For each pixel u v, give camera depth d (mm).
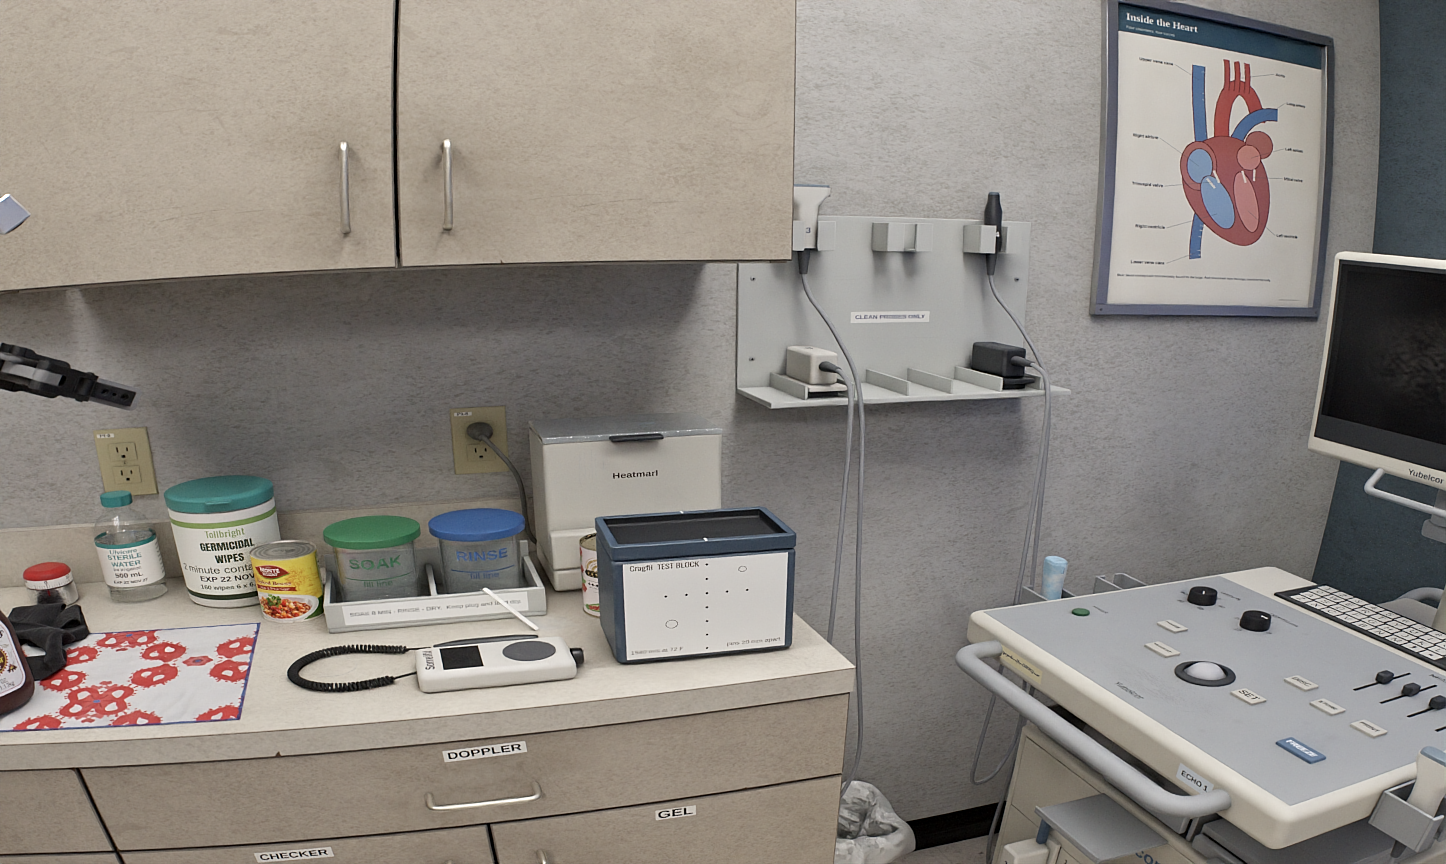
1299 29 1505
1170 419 1682
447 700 942
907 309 1455
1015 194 1450
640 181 992
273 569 1092
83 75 789
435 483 1340
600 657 1051
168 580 1237
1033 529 1668
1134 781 877
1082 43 1397
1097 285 1528
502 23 895
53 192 819
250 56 834
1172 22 1425
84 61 784
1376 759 851
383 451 1304
